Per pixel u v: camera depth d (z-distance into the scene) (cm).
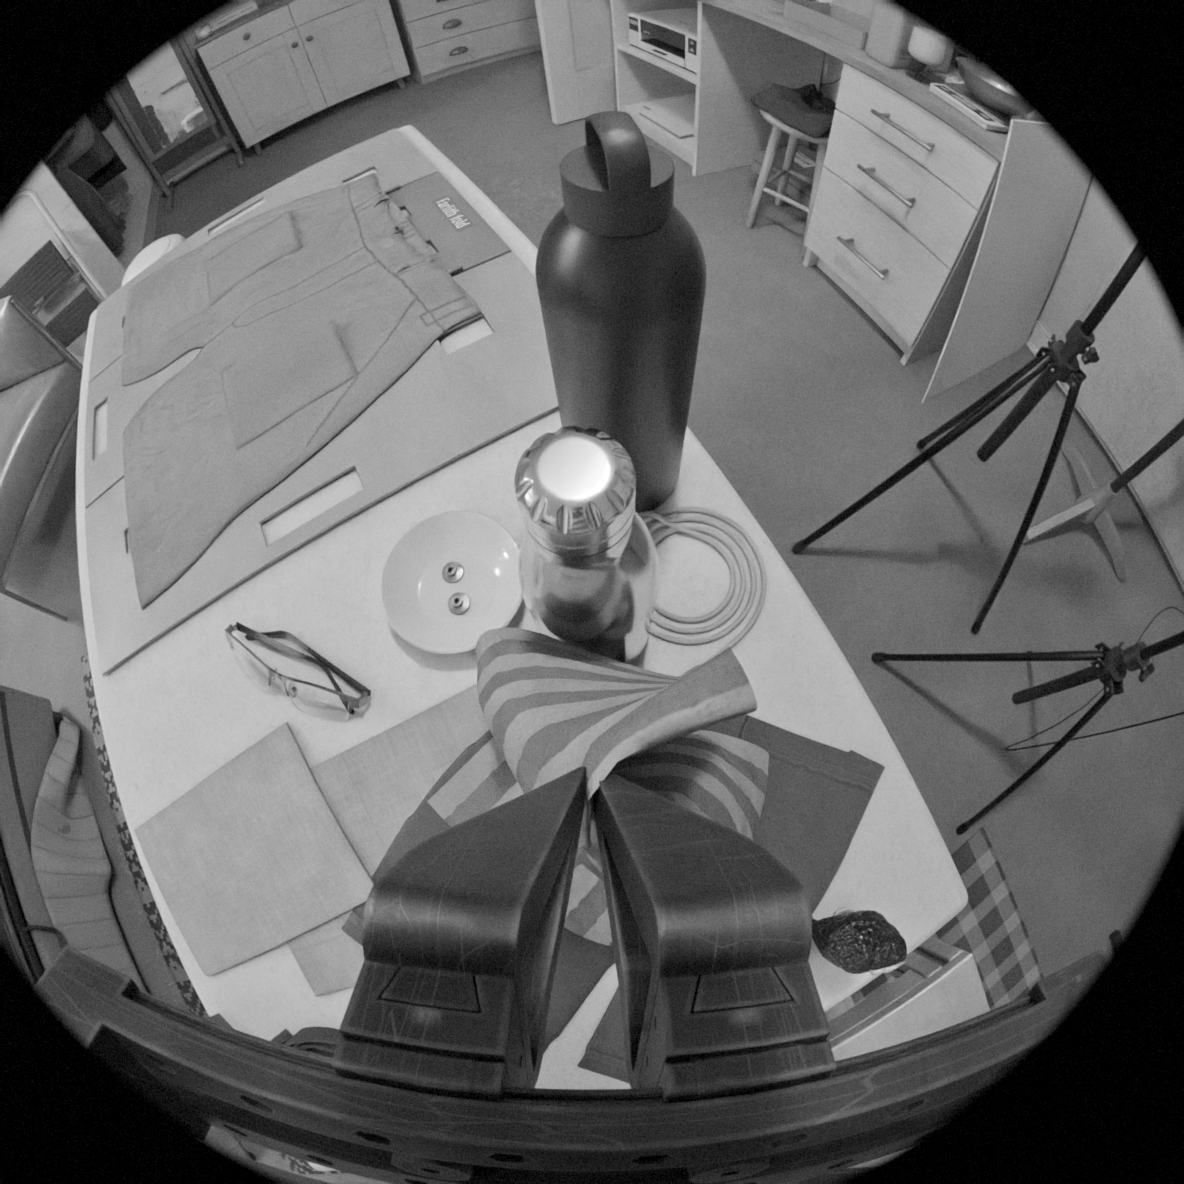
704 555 43.6
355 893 36.9
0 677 130.2
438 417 49.0
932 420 127.2
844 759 37.0
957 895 32.8
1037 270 99.3
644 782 20.0
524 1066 6.6
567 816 10.4
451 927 6.2
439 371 50.8
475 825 9.2
